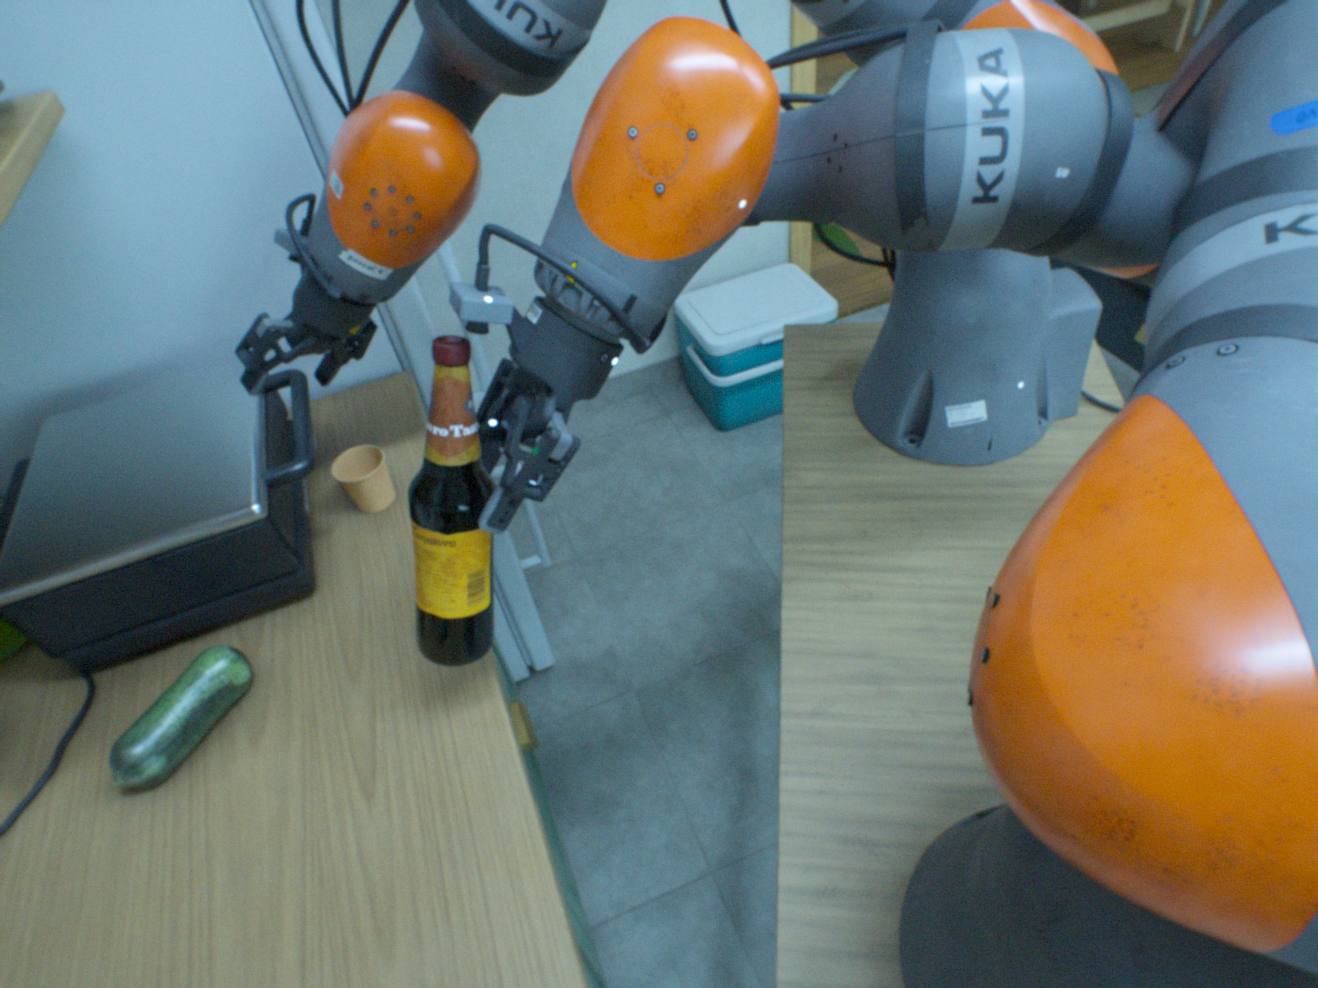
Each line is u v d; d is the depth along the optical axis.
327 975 0.577
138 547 0.720
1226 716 0.238
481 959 0.574
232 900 0.624
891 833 0.626
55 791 0.710
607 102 0.482
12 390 0.967
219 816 0.676
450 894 0.609
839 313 2.692
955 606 0.771
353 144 0.655
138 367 1.006
